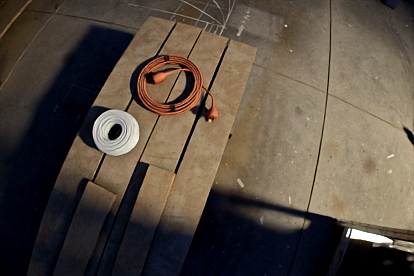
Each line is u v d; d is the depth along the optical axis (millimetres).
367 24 1435
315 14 1384
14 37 1171
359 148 1058
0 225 775
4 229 773
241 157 1000
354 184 990
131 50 789
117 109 706
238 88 762
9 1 1003
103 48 1155
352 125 1101
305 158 1019
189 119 711
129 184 641
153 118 704
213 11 1300
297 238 891
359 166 1024
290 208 936
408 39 1472
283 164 1002
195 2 1320
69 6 1276
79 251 528
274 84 1144
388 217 936
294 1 1412
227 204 927
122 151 626
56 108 1014
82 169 631
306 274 835
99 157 649
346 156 1037
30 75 1071
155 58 804
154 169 624
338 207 947
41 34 1181
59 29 1198
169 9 1284
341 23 1387
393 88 1231
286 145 1034
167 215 609
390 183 1002
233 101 744
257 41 1237
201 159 671
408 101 1212
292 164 1005
